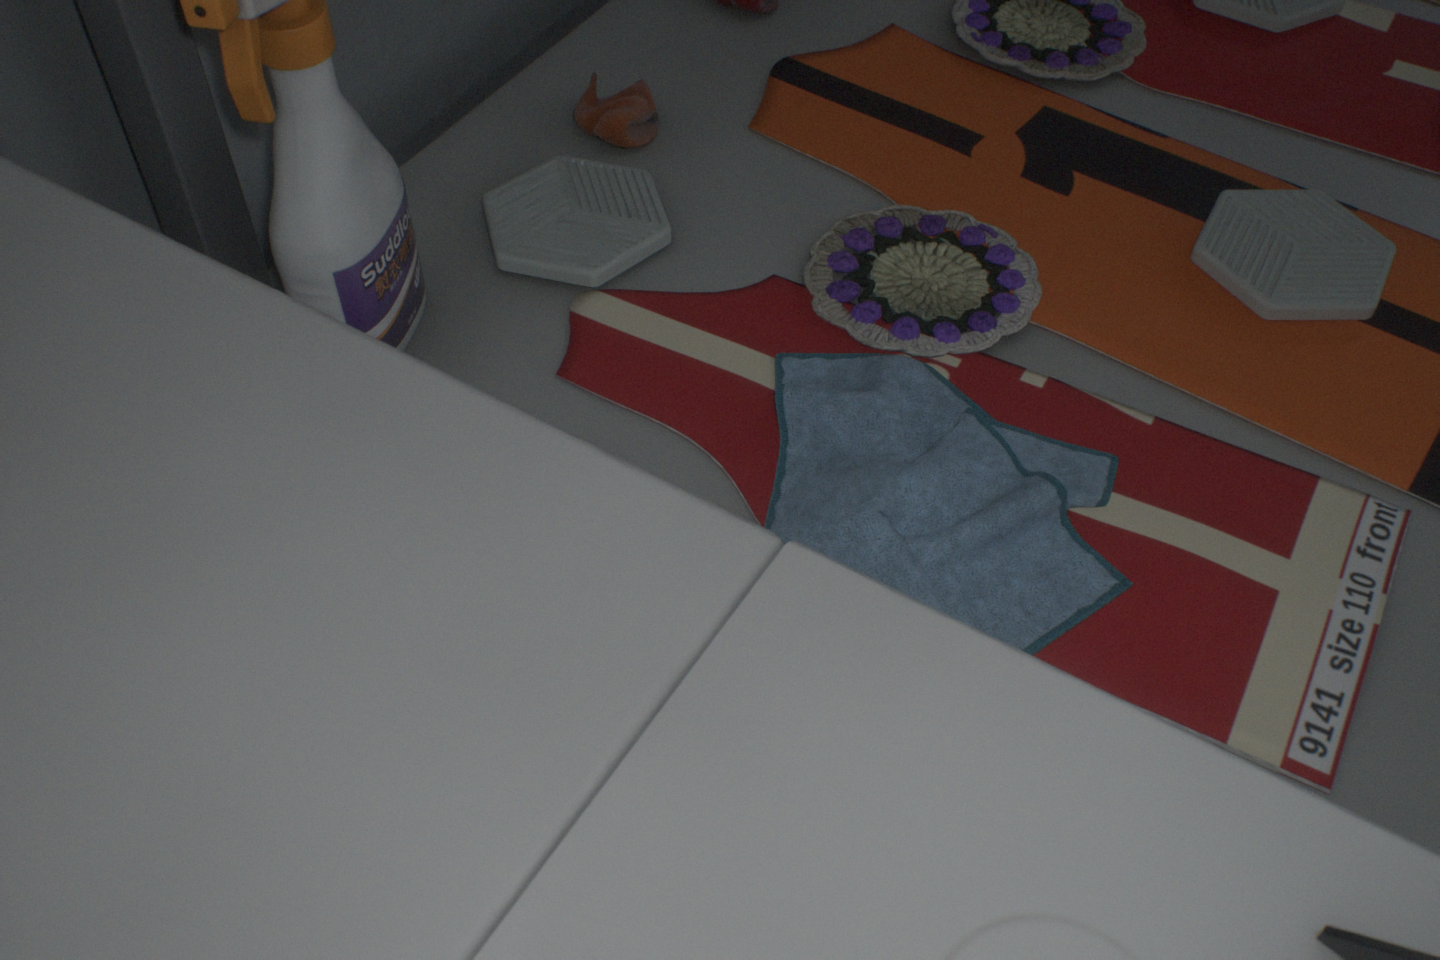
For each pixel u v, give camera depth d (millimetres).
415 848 343
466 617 388
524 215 748
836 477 621
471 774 356
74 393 443
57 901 334
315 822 347
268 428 434
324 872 339
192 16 511
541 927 330
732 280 734
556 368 691
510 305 720
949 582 600
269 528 408
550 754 360
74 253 487
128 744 361
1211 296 724
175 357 454
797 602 392
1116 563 608
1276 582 602
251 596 392
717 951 326
